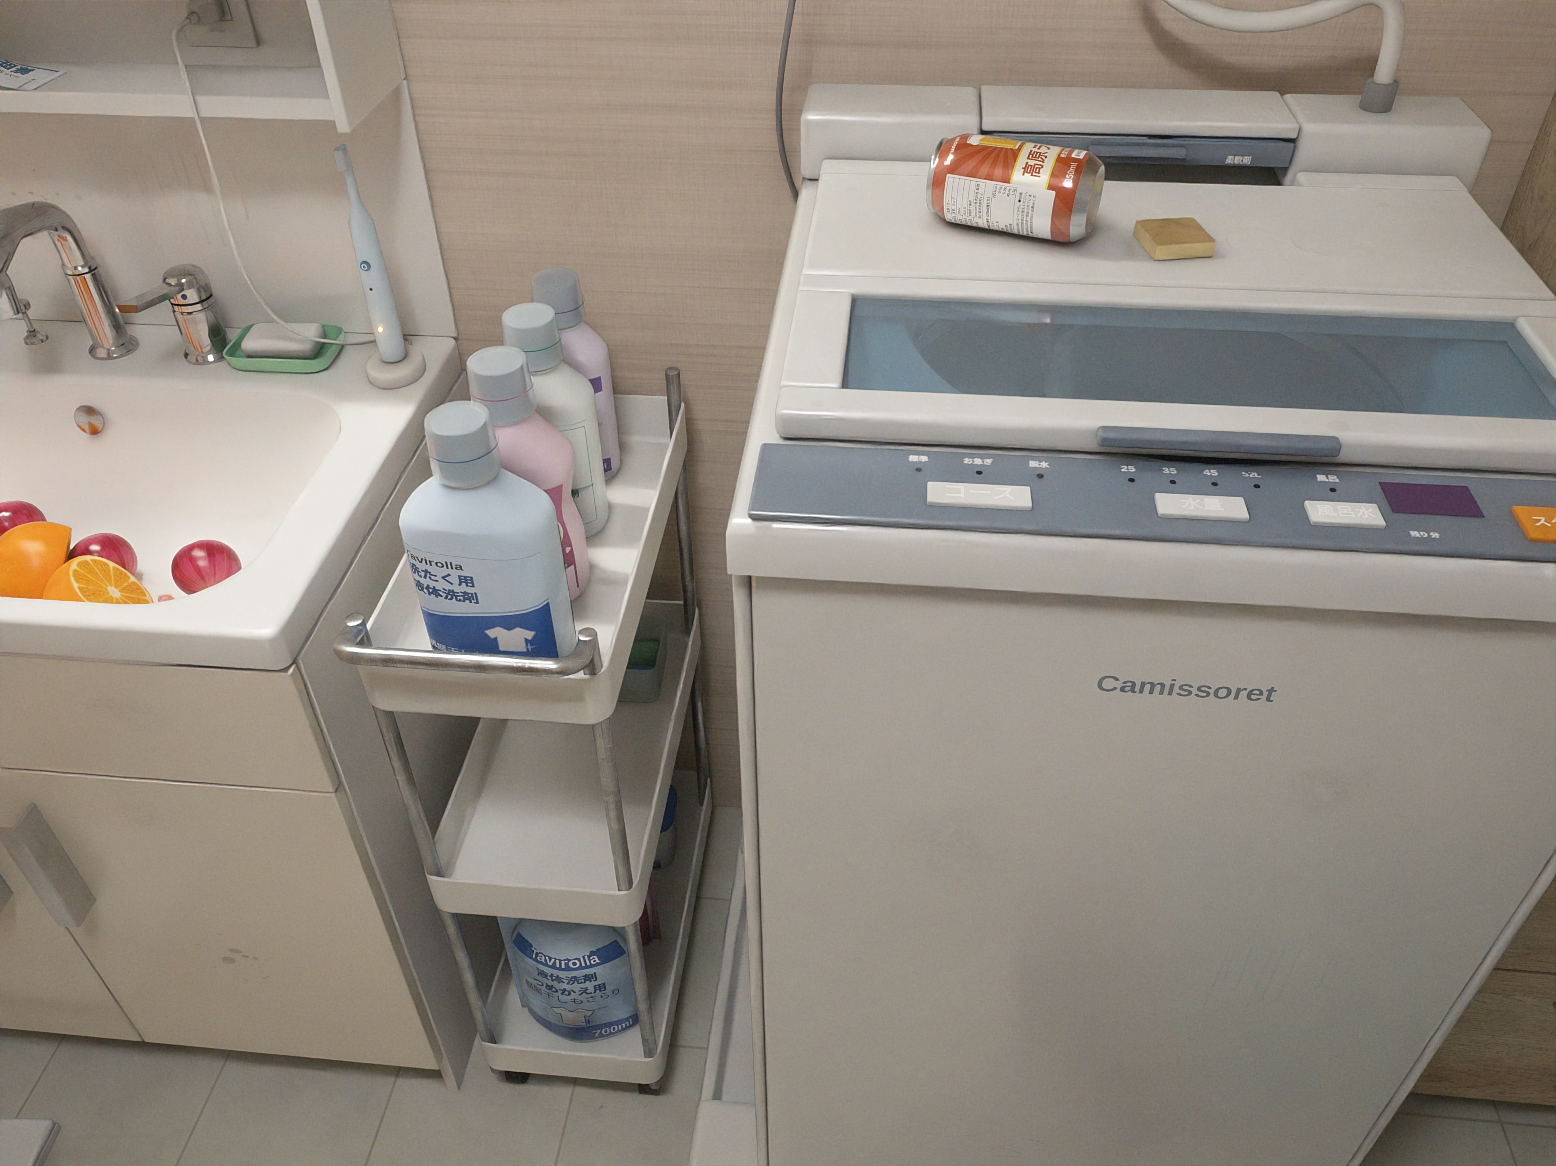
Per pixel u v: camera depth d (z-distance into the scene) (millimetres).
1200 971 949
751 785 861
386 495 1186
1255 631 720
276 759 1089
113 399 1302
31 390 1308
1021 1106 1116
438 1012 1422
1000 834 867
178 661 1012
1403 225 929
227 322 1373
